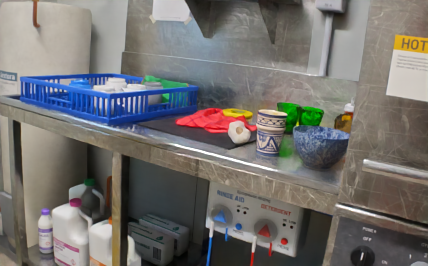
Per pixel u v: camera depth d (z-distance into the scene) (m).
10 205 1.785
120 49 1.946
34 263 1.476
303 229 0.915
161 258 1.565
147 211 2.024
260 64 1.579
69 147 1.832
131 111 1.242
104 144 1.076
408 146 0.645
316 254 1.584
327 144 0.879
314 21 1.442
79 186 1.681
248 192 0.939
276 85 1.537
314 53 1.462
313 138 0.885
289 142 1.189
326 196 0.779
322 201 0.785
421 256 0.650
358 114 0.680
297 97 1.502
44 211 1.530
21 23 1.596
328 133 1.009
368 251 0.684
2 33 1.652
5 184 1.834
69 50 1.716
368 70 0.659
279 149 1.012
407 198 0.658
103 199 1.651
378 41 0.643
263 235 0.925
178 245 1.662
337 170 0.943
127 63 1.907
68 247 1.431
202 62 1.690
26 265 1.546
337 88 1.419
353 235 0.709
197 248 1.771
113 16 1.938
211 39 1.673
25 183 1.769
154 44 1.830
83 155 1.950
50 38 1.642
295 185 0.809
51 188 1.810
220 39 1.652
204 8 1.606
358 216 0.699
